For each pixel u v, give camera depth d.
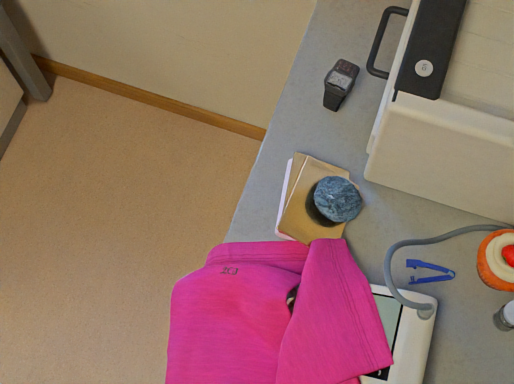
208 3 1.425
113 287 1.796
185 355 0.841
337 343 0.787
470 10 0.802
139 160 1.915
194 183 1.889
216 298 0.858
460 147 0.748
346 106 0.958
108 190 1.887
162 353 1.737
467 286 0.870
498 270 0.815
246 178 1.891
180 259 1.818
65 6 1.651
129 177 1.899
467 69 0.776
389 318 0.798
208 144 1.928
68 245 1.836
